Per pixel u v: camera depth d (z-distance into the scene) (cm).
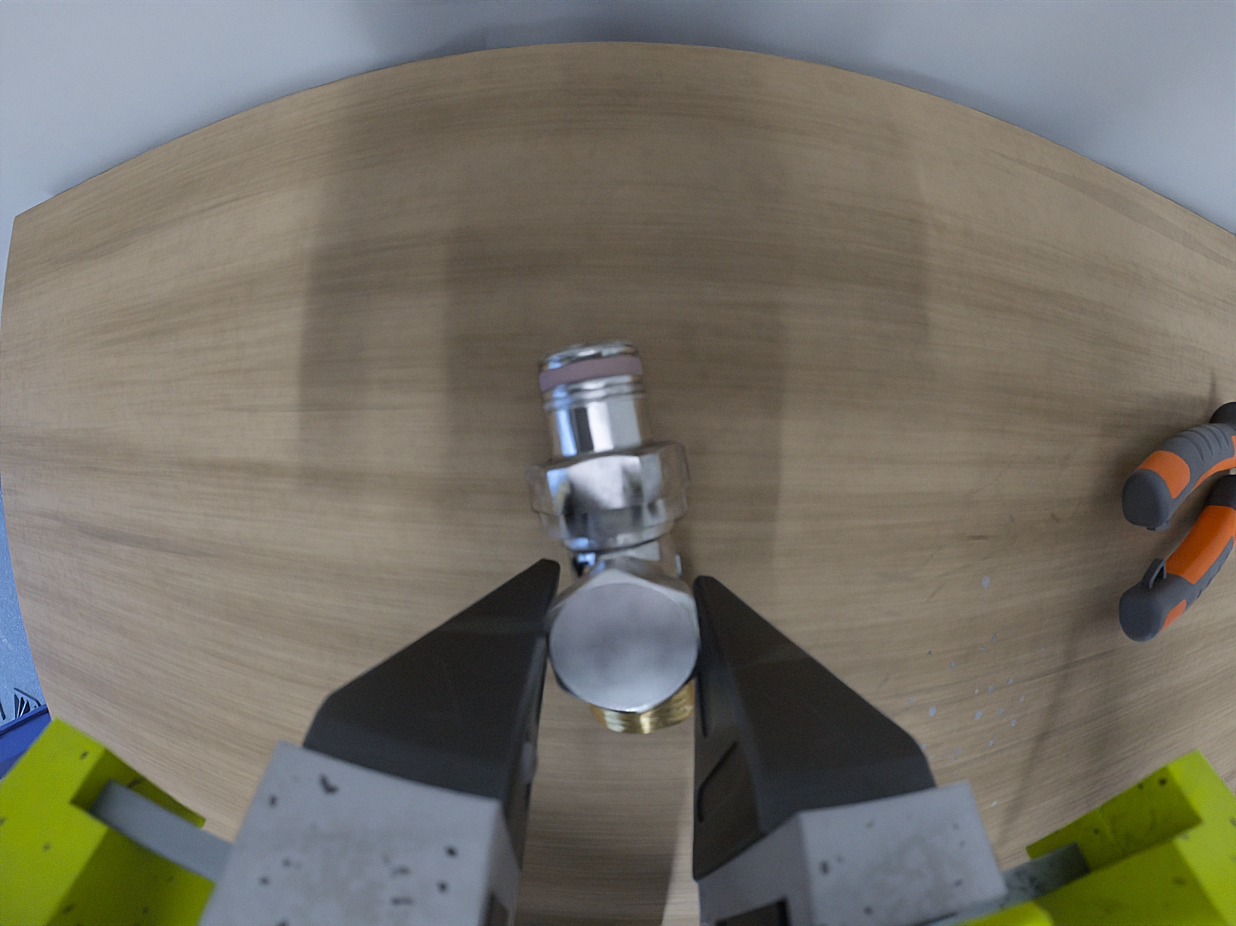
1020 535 11.7
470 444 11.6
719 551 11.7
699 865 5.7
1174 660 12.1
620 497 8.6
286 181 11.1
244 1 7.8
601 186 11.1
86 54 7.0
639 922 12.6
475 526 11.7
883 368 11.4
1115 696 12.1
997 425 11.5
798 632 11.8
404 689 5.4
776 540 11.7
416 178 11.1
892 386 11.4
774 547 11.7
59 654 12.3
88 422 11.6
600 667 7.3
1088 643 11.9
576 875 12.5
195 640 12.0
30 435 11.6
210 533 11.8
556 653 7.3
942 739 12.1
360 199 11.1
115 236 11.1
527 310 11.4
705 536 11.7
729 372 11.4
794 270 11.3
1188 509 11.6
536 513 11.6
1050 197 10.9
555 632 7.3
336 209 11.2
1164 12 5.4
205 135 10.9
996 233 11.1
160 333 11.4
